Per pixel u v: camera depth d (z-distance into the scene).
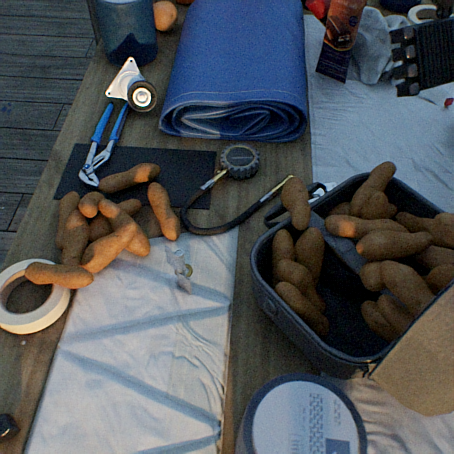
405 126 0.961
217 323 0.692
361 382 0.642
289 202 0.688
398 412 0.618
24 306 0.713
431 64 0.584
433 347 0.403
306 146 0.926
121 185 0.832
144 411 0.613
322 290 0.722
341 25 0.955
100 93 1.028
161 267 0.754
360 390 0.635
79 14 2.739
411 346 0.425
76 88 2.316
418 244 0.612
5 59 2.465
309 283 0.657
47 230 0.801
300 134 0.915
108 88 0.968
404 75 0.530
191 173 0.879
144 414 0.611
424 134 0.946
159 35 1.169
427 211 0.719
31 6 2.795
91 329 0.687
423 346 0.412
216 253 0.770
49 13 2.746
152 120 0.974
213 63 0.945
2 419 0.585
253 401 0.479
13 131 2.123
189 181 0.867
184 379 0.641
